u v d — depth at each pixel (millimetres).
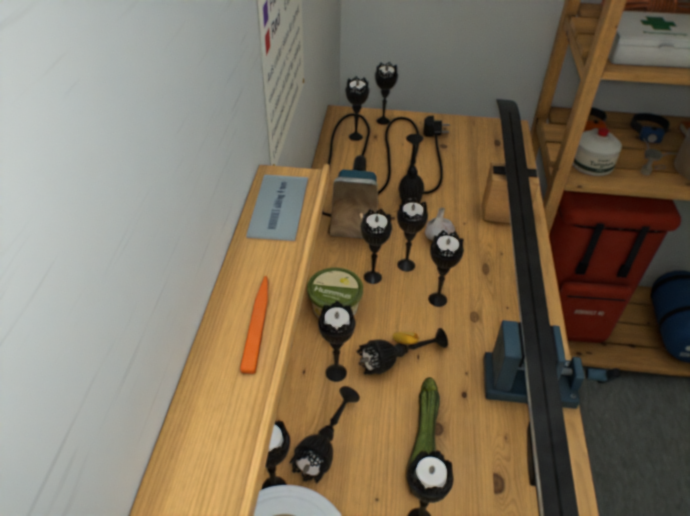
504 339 905
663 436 1900
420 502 778
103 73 399
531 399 829
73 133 369
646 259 1759
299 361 999
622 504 1743
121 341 466
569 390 946
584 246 1739
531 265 1009
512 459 883
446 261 997
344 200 1149
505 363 894
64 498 401
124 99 432
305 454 826
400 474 864
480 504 835
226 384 601
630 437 1895
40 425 363
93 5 378
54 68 343
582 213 1658
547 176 1604
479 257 1183
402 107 1862
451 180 1357
